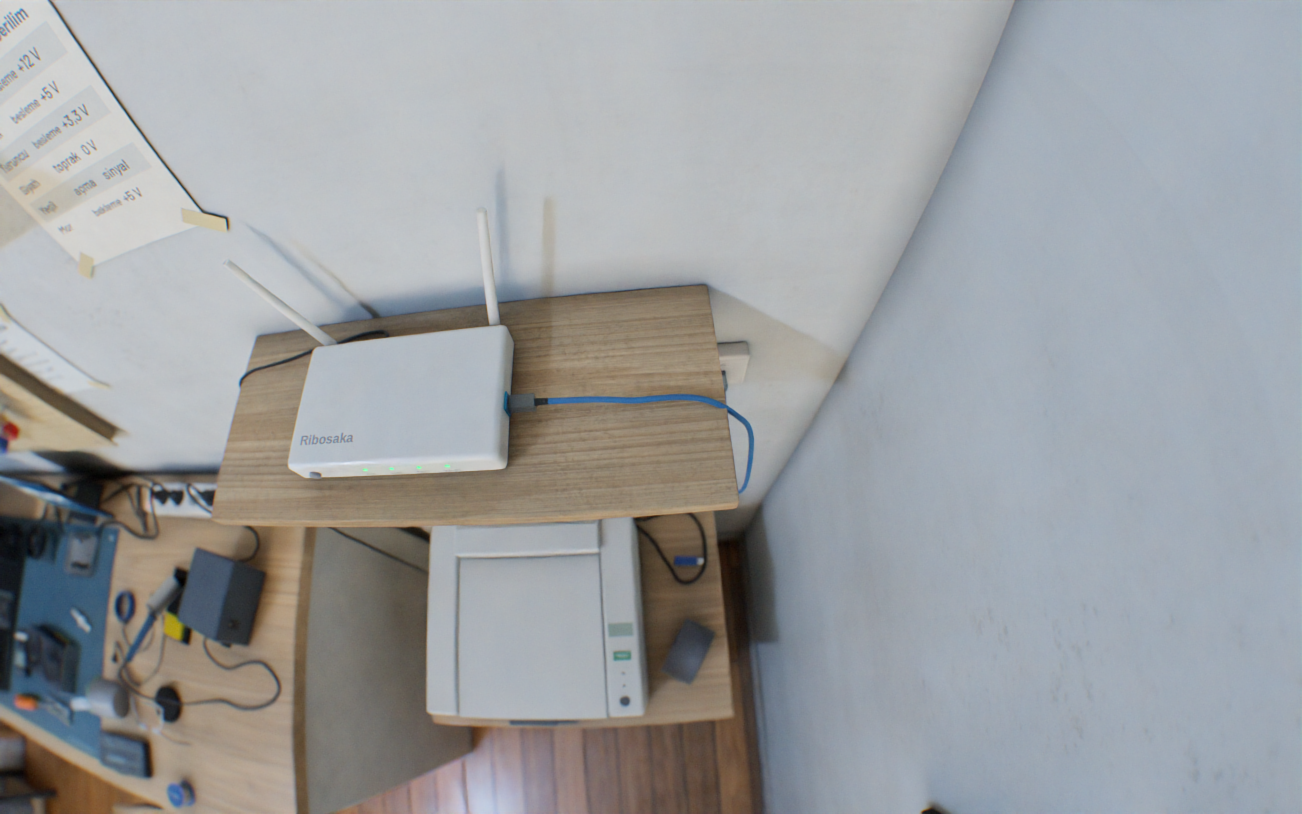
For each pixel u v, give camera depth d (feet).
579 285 1.577
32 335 1.307
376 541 3.474
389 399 1.340
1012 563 1.036
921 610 1.496
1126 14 0.492
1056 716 0.804
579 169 1.180
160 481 2.743
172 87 0.746
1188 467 0.548
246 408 1.474
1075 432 0.830
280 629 2.337
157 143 0.853
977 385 1.178
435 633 2.578
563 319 1.567
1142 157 0.567
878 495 1.849
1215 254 0.464
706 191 1.271
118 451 2.478
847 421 2.141
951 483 1.327
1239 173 0.388
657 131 1.097
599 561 2.766
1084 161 0.706
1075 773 0.698
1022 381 0.995
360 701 2.848
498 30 0.841
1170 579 0.567
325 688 2.520
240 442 1.418
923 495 1.496
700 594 3.276
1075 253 0.782
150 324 1.445
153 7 0.572
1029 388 0.972
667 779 4.330
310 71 0.831
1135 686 0.602
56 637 2.129
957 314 1.242
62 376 1.609
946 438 1.348
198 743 1.981
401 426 1.302
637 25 0.862
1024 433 0.997
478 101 0.980
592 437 1.391
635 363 1.488
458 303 1.599
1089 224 0.730
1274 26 0.256
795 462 3.031
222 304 1.432
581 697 2.438
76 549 2.462
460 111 0.995
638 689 2.437
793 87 0.999
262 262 1.301
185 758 1.923
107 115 0.722
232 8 0.650
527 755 4.459
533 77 0.946
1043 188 0.837
